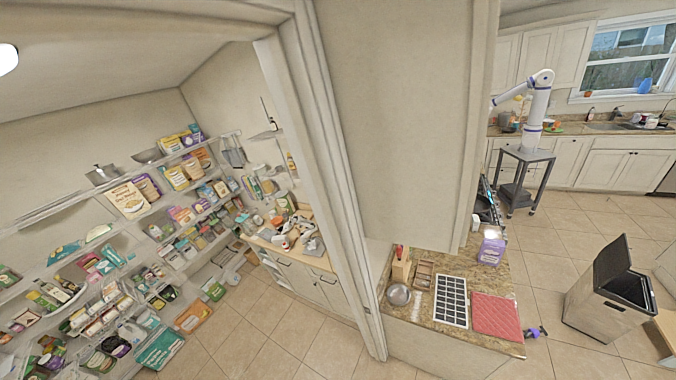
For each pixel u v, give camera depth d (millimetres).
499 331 654
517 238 1923
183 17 191
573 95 2076
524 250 1779
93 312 1115
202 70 1459
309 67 341
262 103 1340
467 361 828
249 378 1396
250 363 1500
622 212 1759
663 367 806
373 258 795
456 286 866
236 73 1304
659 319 886
